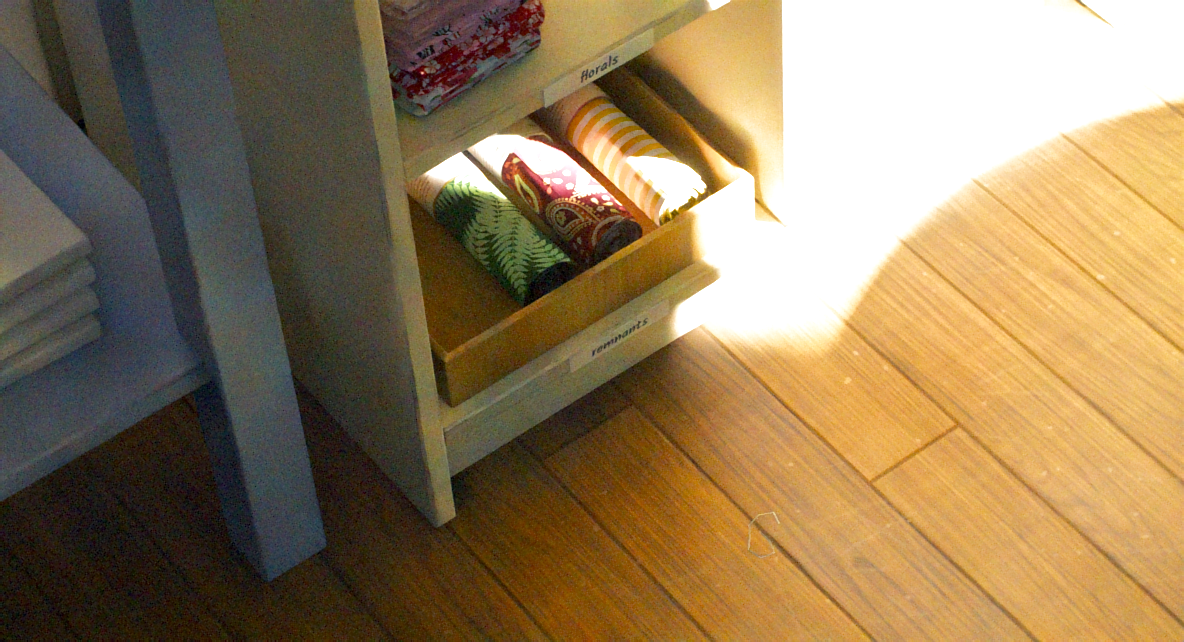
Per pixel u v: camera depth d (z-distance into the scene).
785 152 1.993
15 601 1.987
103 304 1.865
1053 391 2.051
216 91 1.665
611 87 2.119
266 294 1.800
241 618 1.966
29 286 1.817
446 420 1.952
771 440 2.038
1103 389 2.049
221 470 1.930
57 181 1.940
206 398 1.869
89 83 2.169
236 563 1.997
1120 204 2.164
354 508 2.021
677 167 2.025
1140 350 2.070
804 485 2.010
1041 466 2.008
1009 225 2.157
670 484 2.018
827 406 2.055
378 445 2.017
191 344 1.833
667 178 2.018
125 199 1.925
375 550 1.996
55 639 1.964
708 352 2.094
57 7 2.138
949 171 2.197
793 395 2.063
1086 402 2.042
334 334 1.974
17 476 1.782
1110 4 2.148
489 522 2.006
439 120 1.778
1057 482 1.998
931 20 2.160
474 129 1.776
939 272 2.131
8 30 2.286
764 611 1.943
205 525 2.020
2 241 1.829
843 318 2.108
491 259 1.996
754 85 1.981
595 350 1.995
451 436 1.954
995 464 2.012
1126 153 2.198
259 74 1.832
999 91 2.123
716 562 1.972
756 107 1.994
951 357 2.077
